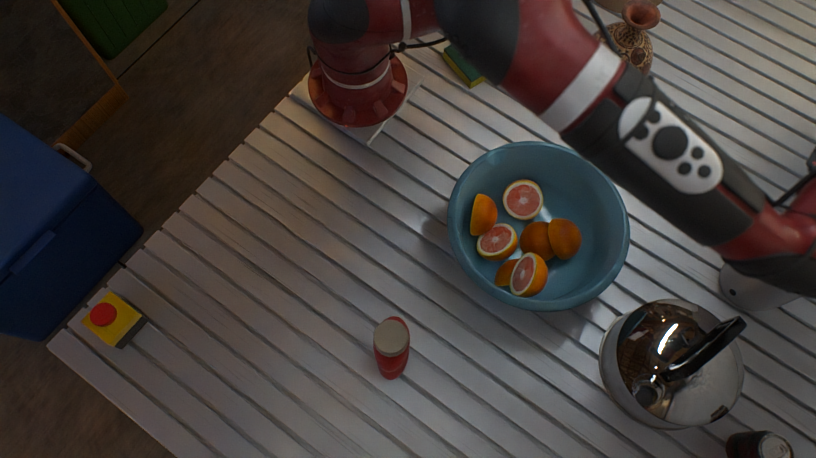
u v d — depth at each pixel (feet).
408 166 3.901
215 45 7.560
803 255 1.779
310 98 4.003
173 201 6.772
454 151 3.950
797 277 1.819
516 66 1.742
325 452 3.254
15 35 5.564
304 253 3.665
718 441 3.368
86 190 5.405
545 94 1.760
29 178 5.327
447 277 3.632
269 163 3.884
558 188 3.731
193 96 7.280
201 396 3.382
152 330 3.470
